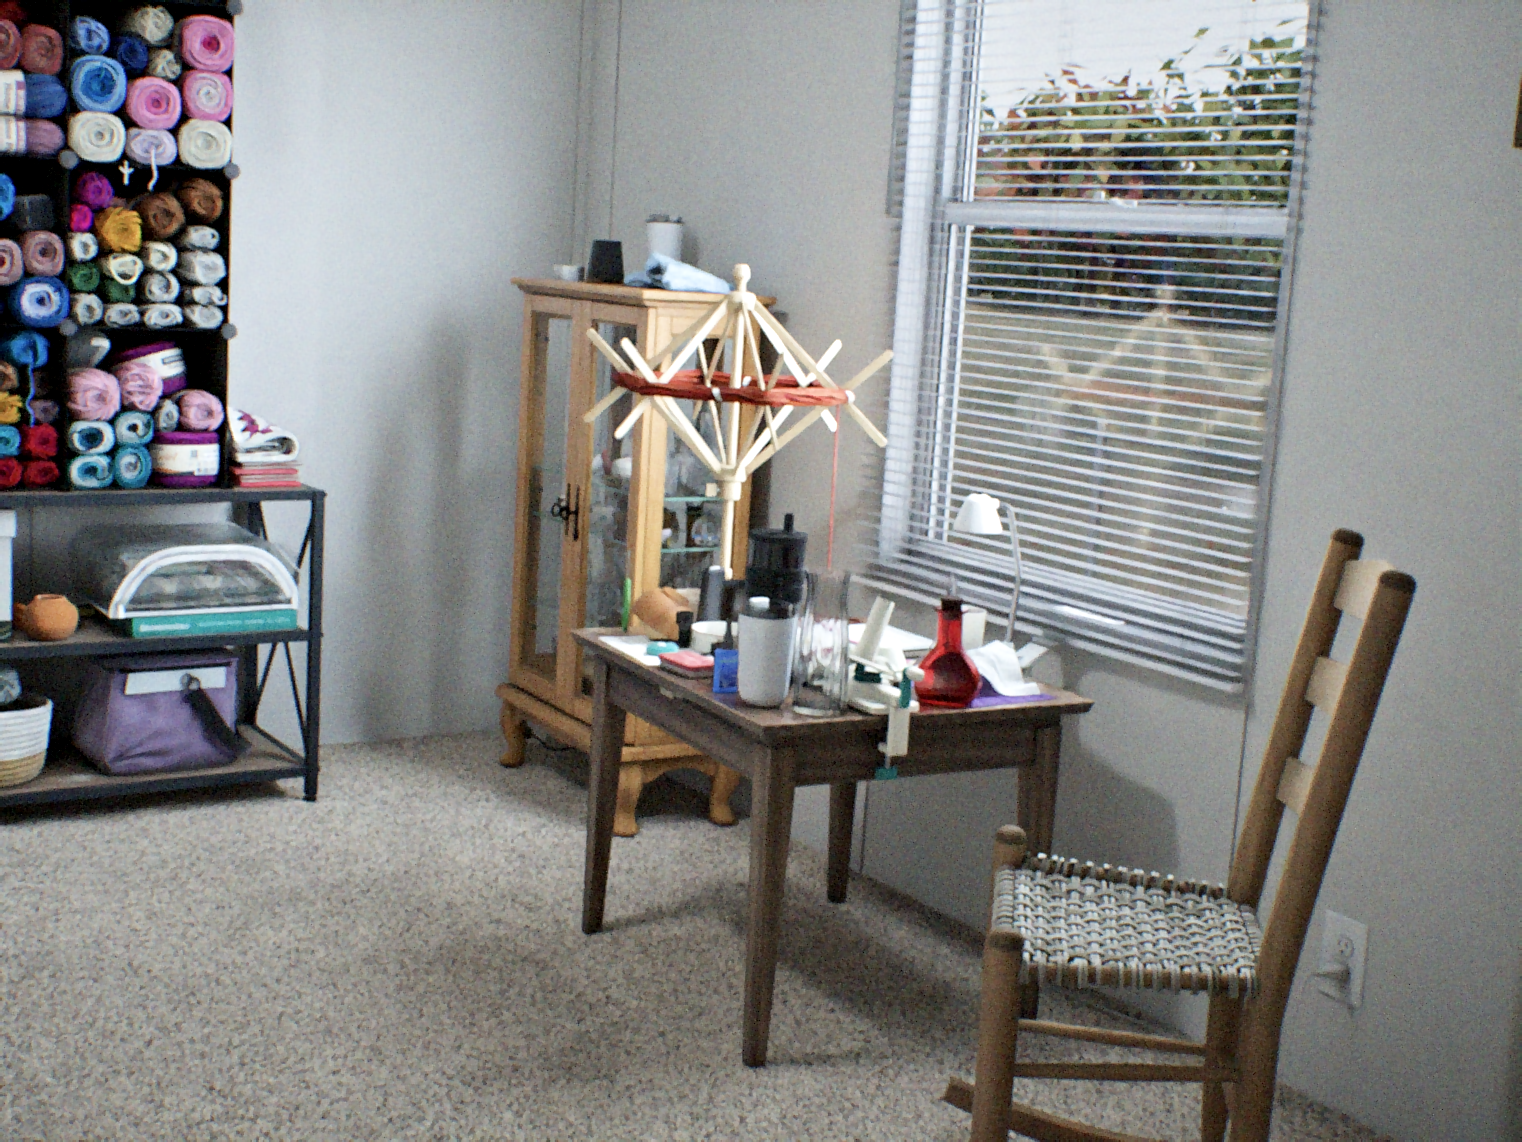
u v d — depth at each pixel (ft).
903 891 12.099
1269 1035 7.286
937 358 12.032
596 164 14.978
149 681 12.673
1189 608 9.872
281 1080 8.934
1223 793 9.835
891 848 12.185
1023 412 11.408
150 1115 8.517
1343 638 9.189
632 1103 8.930
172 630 12.589
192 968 10.193
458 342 14.760
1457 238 8.585
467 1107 8.815
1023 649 10.634
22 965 10.135
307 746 13.170
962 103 11.883
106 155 11.932
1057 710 9.791
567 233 15.106
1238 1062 7.373
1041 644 10.953
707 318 10.981
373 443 14.523
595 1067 9.286
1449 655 8.701
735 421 11.011
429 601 14.983
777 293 13.001
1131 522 10.143
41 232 11.817
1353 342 9.076
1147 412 10.045
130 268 12.124
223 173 12.394
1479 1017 8.642
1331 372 9.189
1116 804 10.501
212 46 12.164
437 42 14.280
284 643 13.522
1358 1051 9.208
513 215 14.834
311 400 14.207
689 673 9.805
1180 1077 7.345
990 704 9.643
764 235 13.103
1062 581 11.076
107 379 12.173
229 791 13.377
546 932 11.033
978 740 9.735
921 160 11.836
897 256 11.887
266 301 13.905
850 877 12.360
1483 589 8.542
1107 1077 7.335
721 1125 8.747
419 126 14.311
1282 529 9.472
